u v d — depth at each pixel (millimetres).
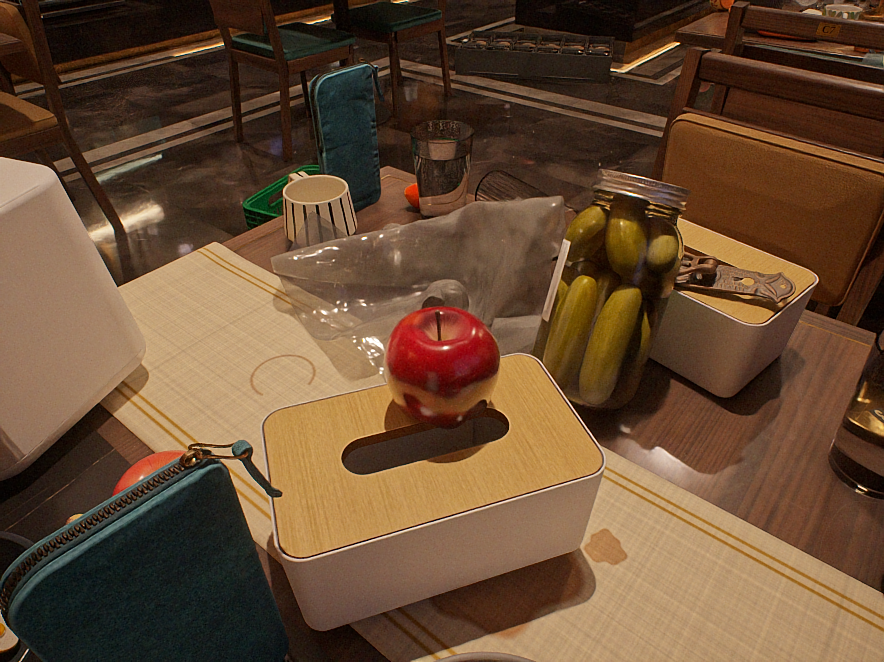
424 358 356
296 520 348
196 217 2454
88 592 243
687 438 524
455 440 492
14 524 464
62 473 501
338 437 397
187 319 666
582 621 401
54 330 478
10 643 376
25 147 2013
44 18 3883
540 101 3511
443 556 371
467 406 370
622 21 4096
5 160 476
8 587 229
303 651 387
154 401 567
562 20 4356
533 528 385
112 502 250
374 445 467
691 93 1068
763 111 1404
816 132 1342
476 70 3890
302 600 359
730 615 403
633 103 3461
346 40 2842
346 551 334
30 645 237
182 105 3545
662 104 3441
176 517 260
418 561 366
